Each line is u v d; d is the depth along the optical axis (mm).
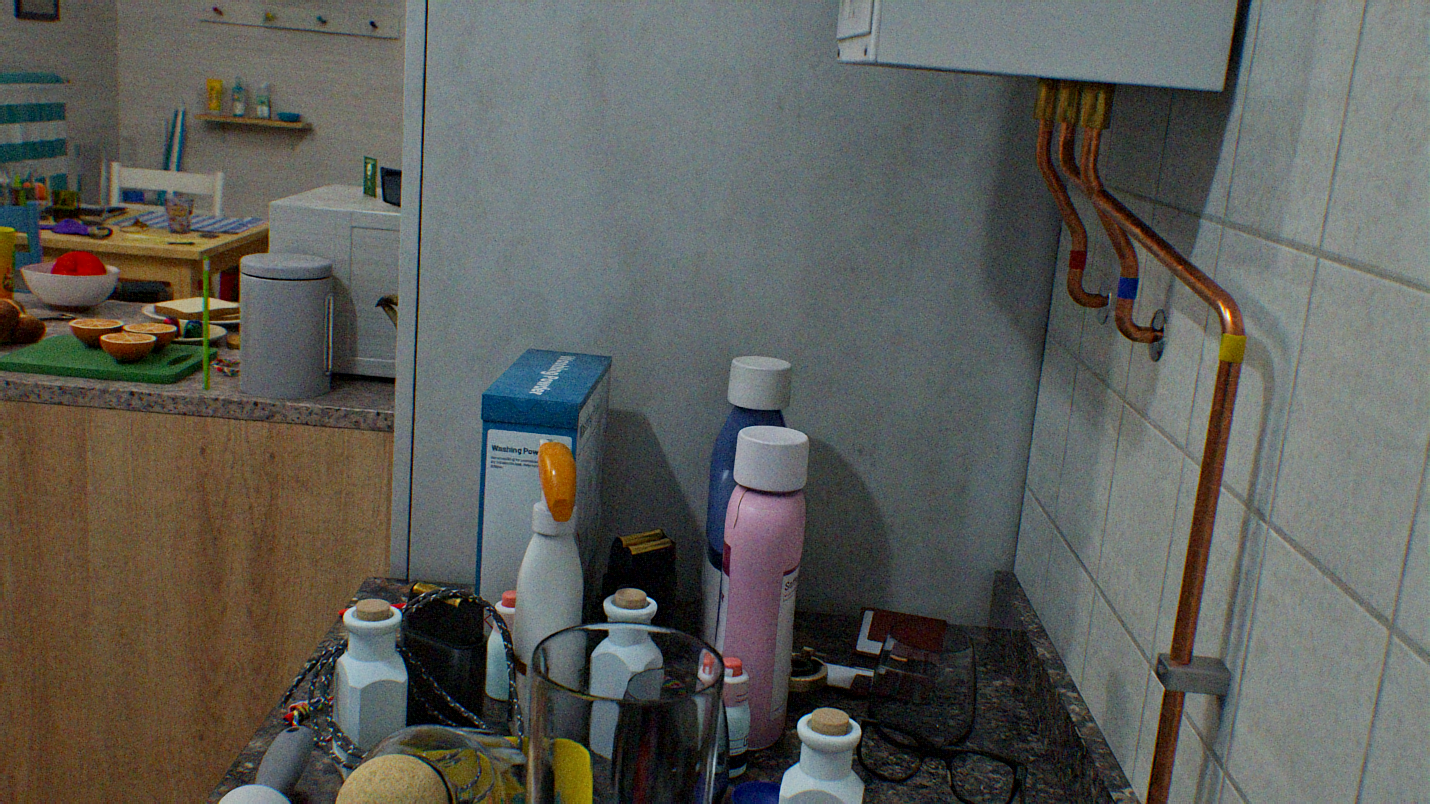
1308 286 766
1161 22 890
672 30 1296
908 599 1420
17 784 2140
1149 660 975
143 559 2056
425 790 780
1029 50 895
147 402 2001
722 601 1119
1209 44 893
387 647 1017
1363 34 727
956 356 1363
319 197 2190
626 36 1297
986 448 1383
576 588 1082
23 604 2074
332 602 2069
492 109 1314
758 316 1356
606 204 1333
